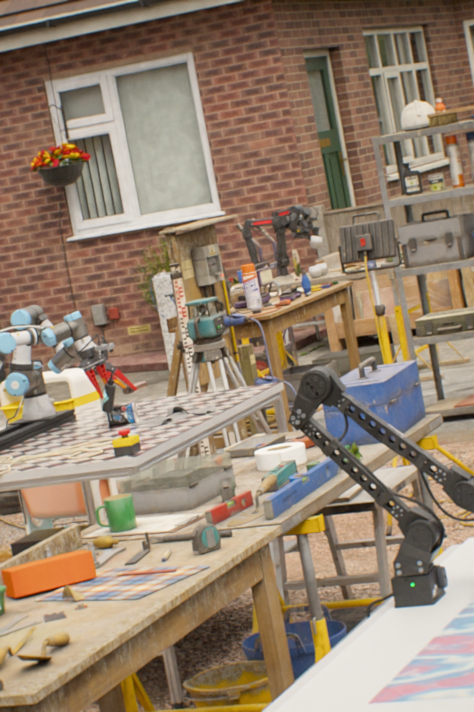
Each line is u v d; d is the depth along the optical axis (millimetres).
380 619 4490
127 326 18830
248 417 11730
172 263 10540
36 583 5131
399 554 4540
